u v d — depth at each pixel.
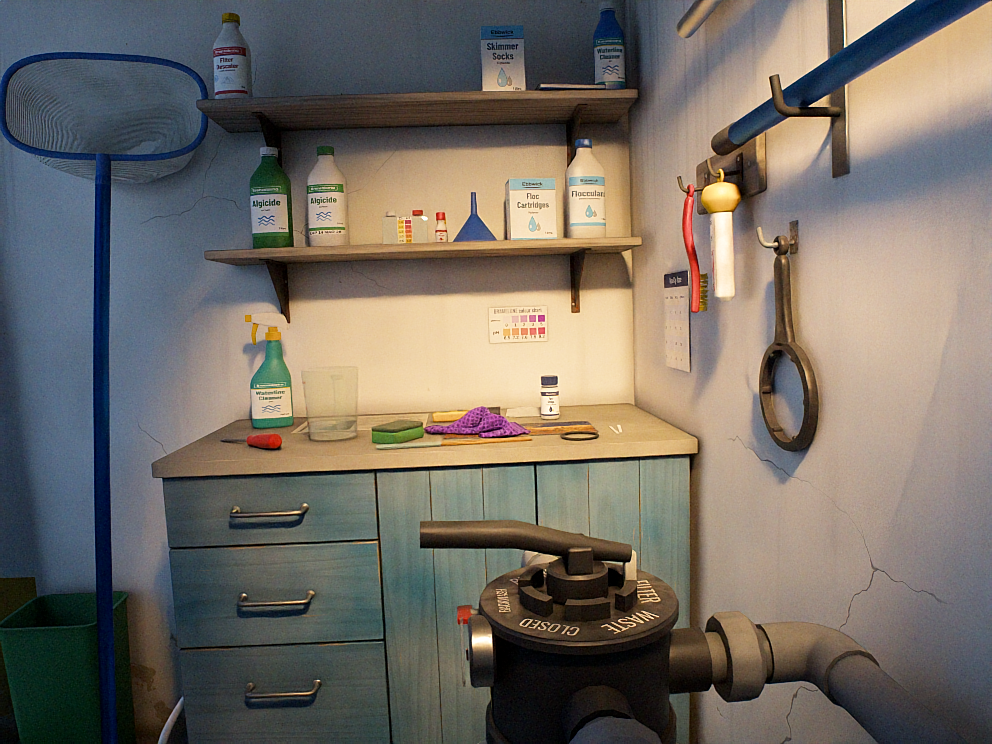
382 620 1.325
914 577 0.694
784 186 0.946
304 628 1.315
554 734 0.604
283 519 1.296
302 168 1.731
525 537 0.656
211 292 1.743
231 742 1.326
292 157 1.727
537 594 0.646
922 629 0.681
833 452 0.847
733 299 1.143
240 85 1.559
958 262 0.615
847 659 0.629
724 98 1.138
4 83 1.490
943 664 0.650
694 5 1.097
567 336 1.804
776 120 0.855
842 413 0.824
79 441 1.753
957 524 0.628
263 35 1.698
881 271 0.734
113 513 1.773
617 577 0.694
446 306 1.780
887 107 0.707
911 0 0.655
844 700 0.605
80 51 1.674
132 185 1.709
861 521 0.789
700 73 1.241
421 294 1.774
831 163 0.822
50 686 1.579
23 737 1.587
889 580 0.737
